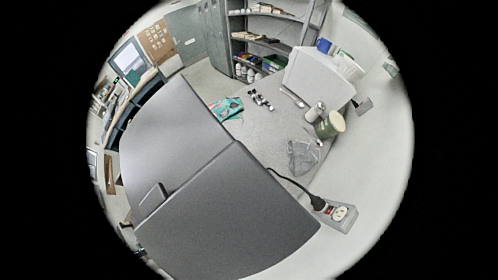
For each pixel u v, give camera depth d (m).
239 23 0.785
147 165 0.060
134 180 0.051
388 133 0.076
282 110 0.465
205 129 0.074
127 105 0.587
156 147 0.067
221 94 1.656
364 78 0.346
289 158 0.382
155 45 0.867
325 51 0.294
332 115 0.310
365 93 0.286
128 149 0.063
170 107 0.083
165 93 0.093
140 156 0.062
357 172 0.152
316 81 0.335
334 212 0.108
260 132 0.421
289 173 0.361
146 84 0.709
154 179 0.056
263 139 0.410
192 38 1.460
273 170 0.332
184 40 1.354
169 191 0.055
